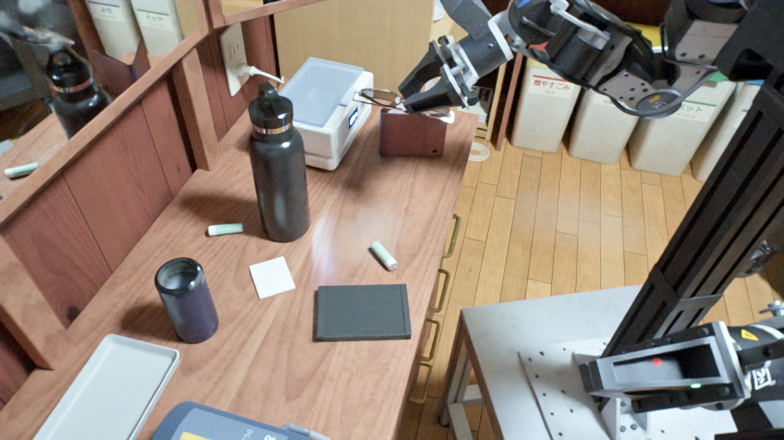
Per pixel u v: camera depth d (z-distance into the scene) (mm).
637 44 712
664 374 342
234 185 898
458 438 1238
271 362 673
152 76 680
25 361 662
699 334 343
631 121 1998
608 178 2101
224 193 884
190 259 645
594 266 1788
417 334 707
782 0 478
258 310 726
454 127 1025
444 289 1036
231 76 985
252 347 687
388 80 1112
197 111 839
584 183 2077
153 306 727
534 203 1992
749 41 517
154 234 817
